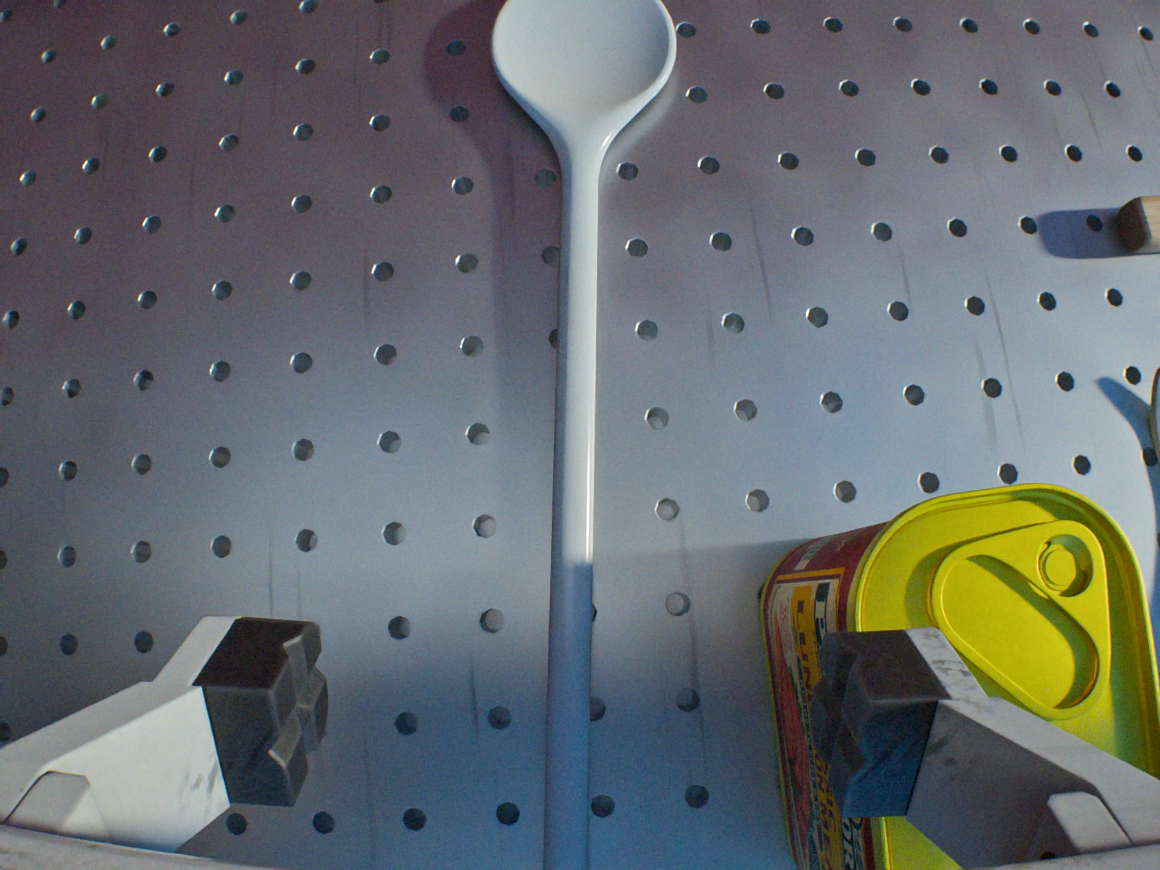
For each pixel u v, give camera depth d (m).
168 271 0.235
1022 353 0.227
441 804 0.203
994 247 0.234
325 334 0.230
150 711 0.078
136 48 0.252
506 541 0.217
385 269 0.239
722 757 0.205
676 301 0.231
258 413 0.225
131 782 0.077
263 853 0.200
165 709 0.080
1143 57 0.249
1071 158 0.246
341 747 0.206
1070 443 0.221
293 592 0.215
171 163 0.242
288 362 0.228
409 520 0.219
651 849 0.200
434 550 0.217
